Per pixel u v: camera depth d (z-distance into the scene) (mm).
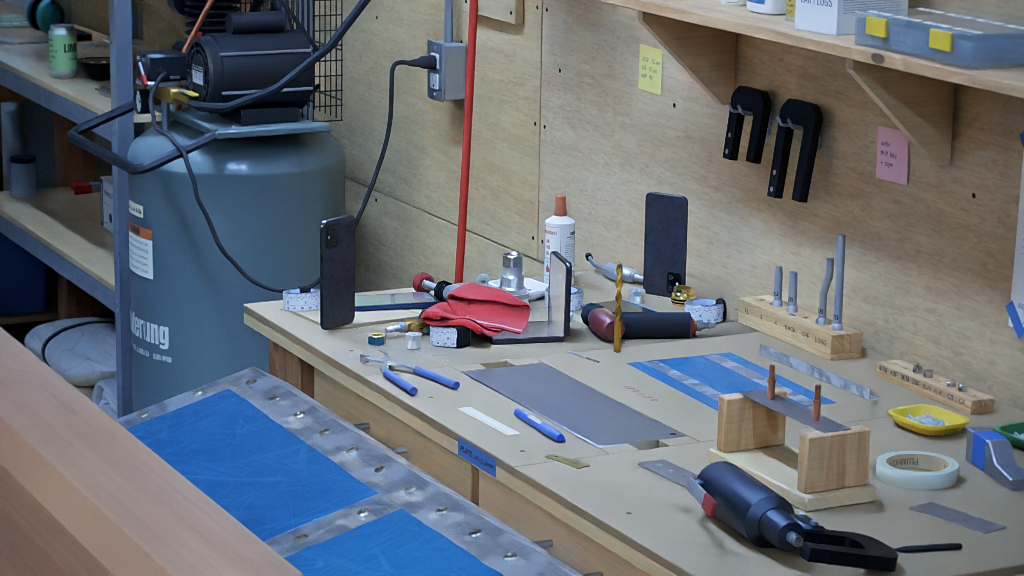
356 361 3561
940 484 3019
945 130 3460
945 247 3508
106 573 280
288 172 4947
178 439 1211
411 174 5114
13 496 313
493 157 4767
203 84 4896
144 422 1243
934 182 3518
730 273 4032
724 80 3953
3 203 6357
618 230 4353
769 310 3742
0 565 322
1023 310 3360
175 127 5047
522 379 3480
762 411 3101
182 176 4929
